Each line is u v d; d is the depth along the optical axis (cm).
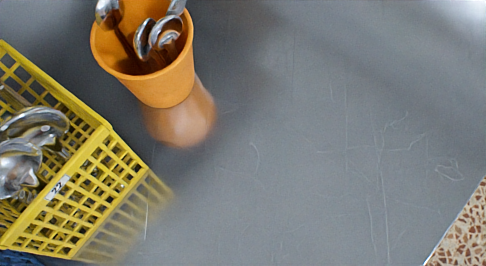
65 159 35.4
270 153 47.6
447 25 50.8
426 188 46.2
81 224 45.8
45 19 52.3
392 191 46.3
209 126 48.5
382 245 44.9
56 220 46.4
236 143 47.9
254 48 50.6
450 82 49.0
